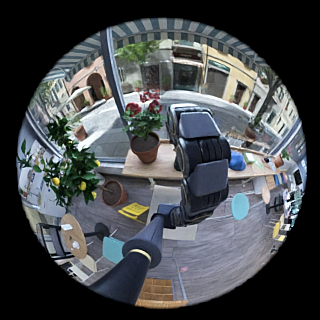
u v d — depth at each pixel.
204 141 0.082
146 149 0.455
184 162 0.088
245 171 0.494
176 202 0.593
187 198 0.094
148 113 0.341
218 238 0.877
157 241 0.084
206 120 0.088
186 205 0.103
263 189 0.568
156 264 0.052
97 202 1.291
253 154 0.584
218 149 0.078
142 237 0.079
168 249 0.888
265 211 0.810
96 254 0.651
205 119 0.089
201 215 0.112
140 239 0.072
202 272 0.491
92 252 0.651
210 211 0.113
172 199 0.607
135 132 0.429
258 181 1.132
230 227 0.938
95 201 1.297
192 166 0.082
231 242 0.749
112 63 0.196
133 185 1.496
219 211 1.154
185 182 0.105
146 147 0.461
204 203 0.090
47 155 0.766
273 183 0.778
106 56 0.132
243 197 0.592
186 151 0.081
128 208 0.927
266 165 0.496
